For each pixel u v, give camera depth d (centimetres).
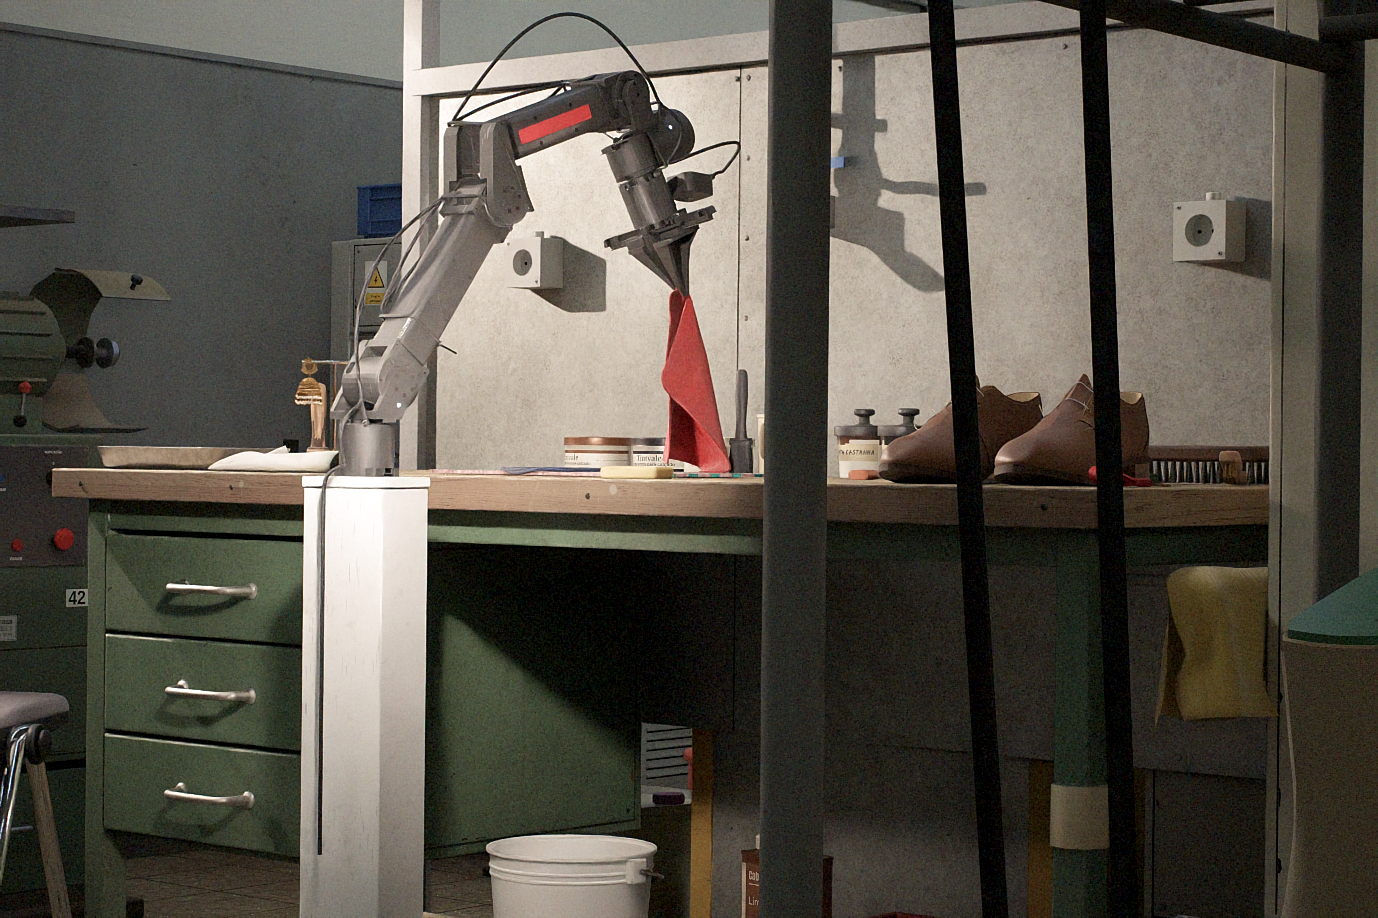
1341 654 88.8
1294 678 90.4
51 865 426.8
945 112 93.7
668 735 622.1
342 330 635.0
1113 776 90.1
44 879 515.7
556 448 407.3
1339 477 128.1
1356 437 128.3
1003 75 358.4
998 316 358.6
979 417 303.5
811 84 95.4
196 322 616.9
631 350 398.2
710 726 388.5
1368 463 272.7
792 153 95.4
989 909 93.1
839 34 372.6
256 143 629.7
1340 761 89.8
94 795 371.1
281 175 635.4
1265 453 317.7
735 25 759.1
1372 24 125.5
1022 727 355.9
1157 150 343.9
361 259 631.1
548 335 408.5
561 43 706.3
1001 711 357.9
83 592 522.1
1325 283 128.4
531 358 410.6
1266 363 334.3
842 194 374.6
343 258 634.9
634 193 340.8
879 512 285.3
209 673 355.8
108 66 597.9
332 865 308.5
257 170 630.0
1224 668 271.9
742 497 296.7
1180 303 341.8
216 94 620.7
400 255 623.1
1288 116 278.5
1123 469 302.7
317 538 309.4
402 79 664.1
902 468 294.1
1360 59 128.3
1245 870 340.2
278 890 562.1
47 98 585.8
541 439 409.2
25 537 511.5
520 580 364.7
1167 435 342.8
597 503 309.8
